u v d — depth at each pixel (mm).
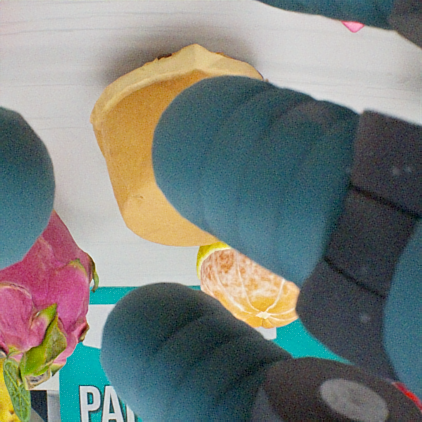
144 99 179
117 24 187
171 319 50
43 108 220
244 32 198
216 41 200
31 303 214
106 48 197
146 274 374
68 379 339
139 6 181
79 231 313
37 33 184
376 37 204
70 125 232
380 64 219
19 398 504
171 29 193
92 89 215
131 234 323
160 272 374
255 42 203
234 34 198
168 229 196
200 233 201
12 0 168
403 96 238
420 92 237
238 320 52
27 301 214
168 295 53
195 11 186
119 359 51
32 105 217
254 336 51
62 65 201
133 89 183
